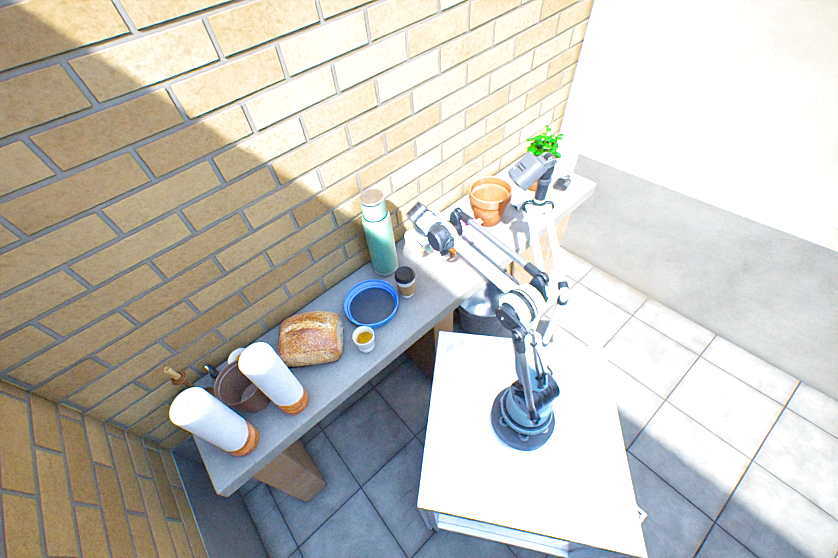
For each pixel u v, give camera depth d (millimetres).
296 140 883
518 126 1482
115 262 772
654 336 1730
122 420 1014
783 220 1279
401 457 1526
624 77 1401
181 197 785
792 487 1320
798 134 1134
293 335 1052
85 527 712
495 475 902
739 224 1383
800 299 1373
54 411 843
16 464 667
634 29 1297
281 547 1380
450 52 1041
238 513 1366
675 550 1248
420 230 962
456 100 1166
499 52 1170
